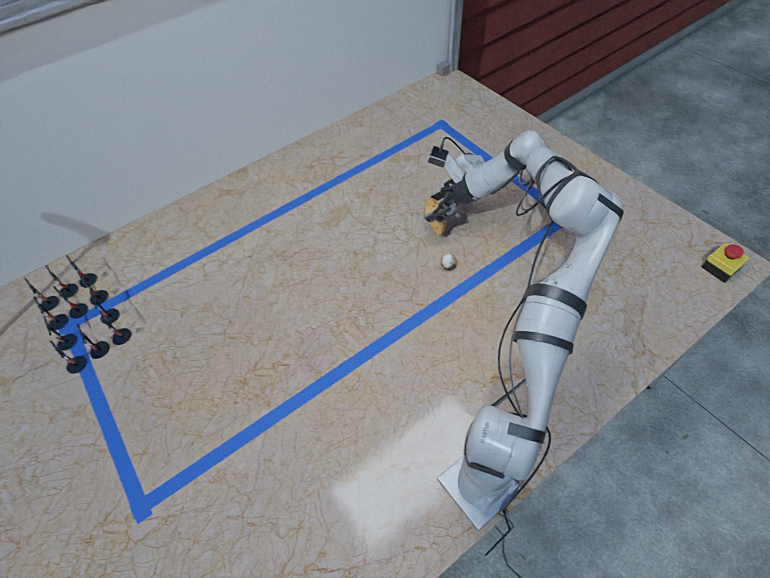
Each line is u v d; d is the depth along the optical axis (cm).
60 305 134.6
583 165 155.0
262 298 132.1
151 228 149.8
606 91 303.1
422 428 108.9
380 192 153.2
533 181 107.4
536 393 75.2
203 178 157.1
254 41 138.0
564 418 108.4
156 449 109.6
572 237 138.2
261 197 154.9
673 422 182.7
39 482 106.9
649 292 126.2
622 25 274.0
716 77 305.0
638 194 146.4
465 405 111.5
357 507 100.2
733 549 158.0
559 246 136.6
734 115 282.9
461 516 98.1
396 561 94.2
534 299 79.0
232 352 122.9
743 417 182.3
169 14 120.6
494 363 117.1
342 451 107.0
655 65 316.1
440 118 173.1
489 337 121.2
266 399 115.1
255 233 146.1
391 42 167.4
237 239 145.1
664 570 155.8
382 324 125.2
